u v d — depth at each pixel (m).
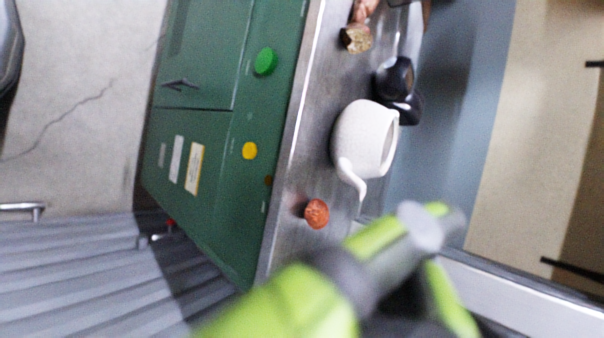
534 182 0.600
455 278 0.345
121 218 0.697
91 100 0.600
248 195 0.299
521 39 0.641
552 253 0.558
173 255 0.586
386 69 0.358
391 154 0.324
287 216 0.252
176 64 0.537
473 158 0.707
